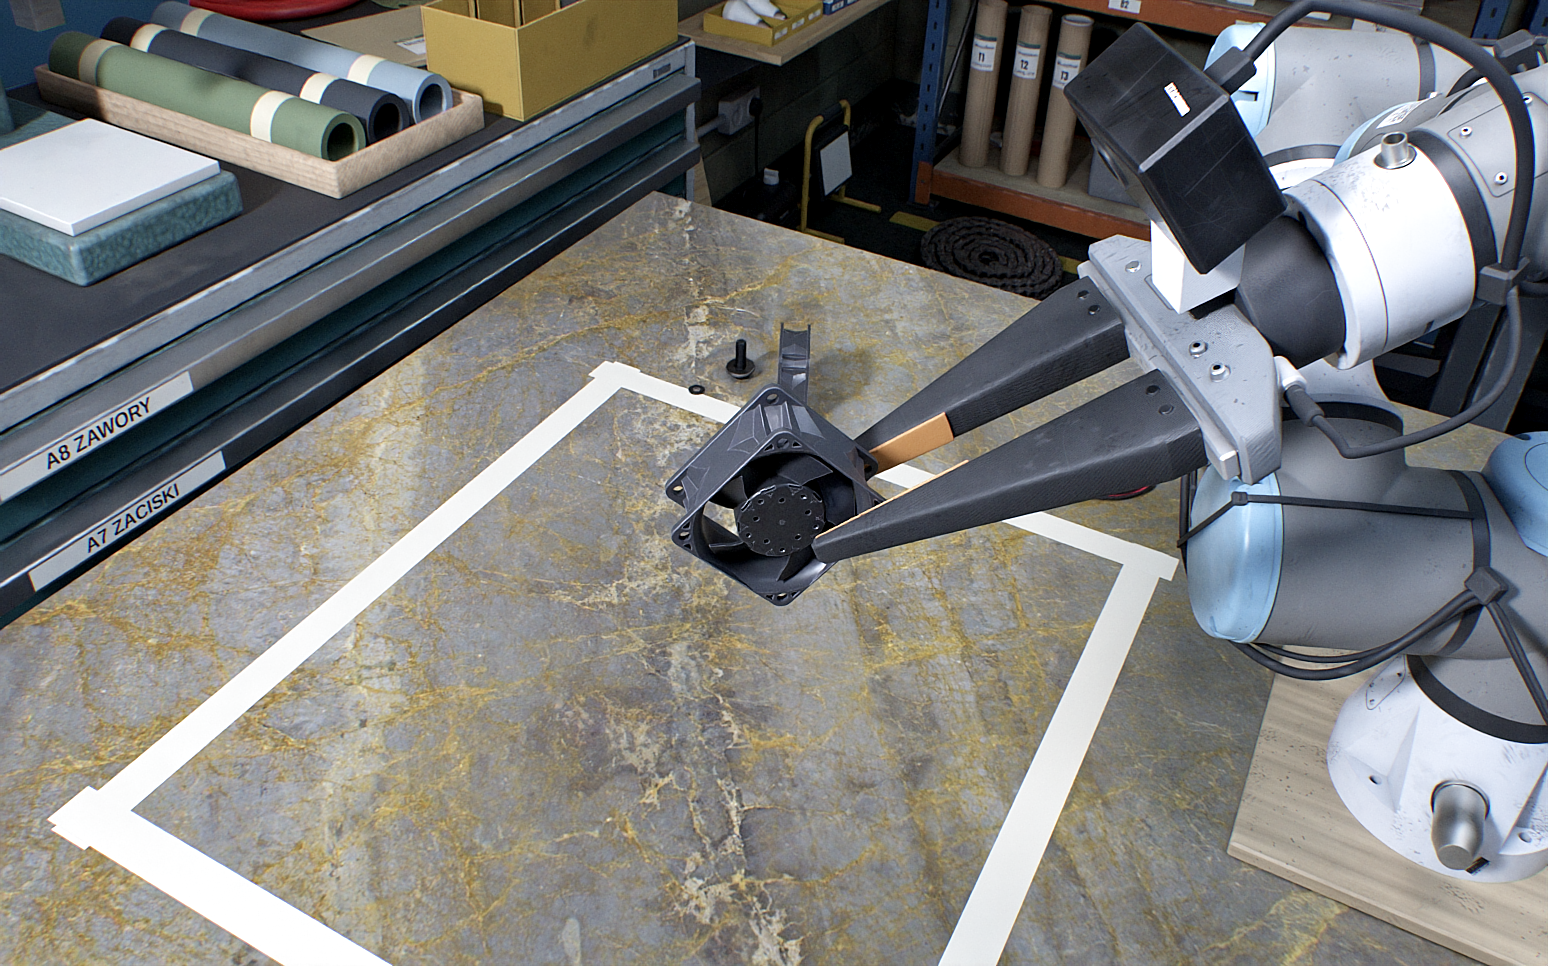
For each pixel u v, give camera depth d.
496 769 0.731
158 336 0.947
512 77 1.243
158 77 1.165
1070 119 3.294
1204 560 0.659
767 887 0.676
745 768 0.740
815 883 0.680
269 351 1.049
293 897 0.658
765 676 0.800
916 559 0.897
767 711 0.776
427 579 0.857
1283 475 0.623
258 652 0.795
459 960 0.634
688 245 1.267
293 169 1.113
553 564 0.875
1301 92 0.674
